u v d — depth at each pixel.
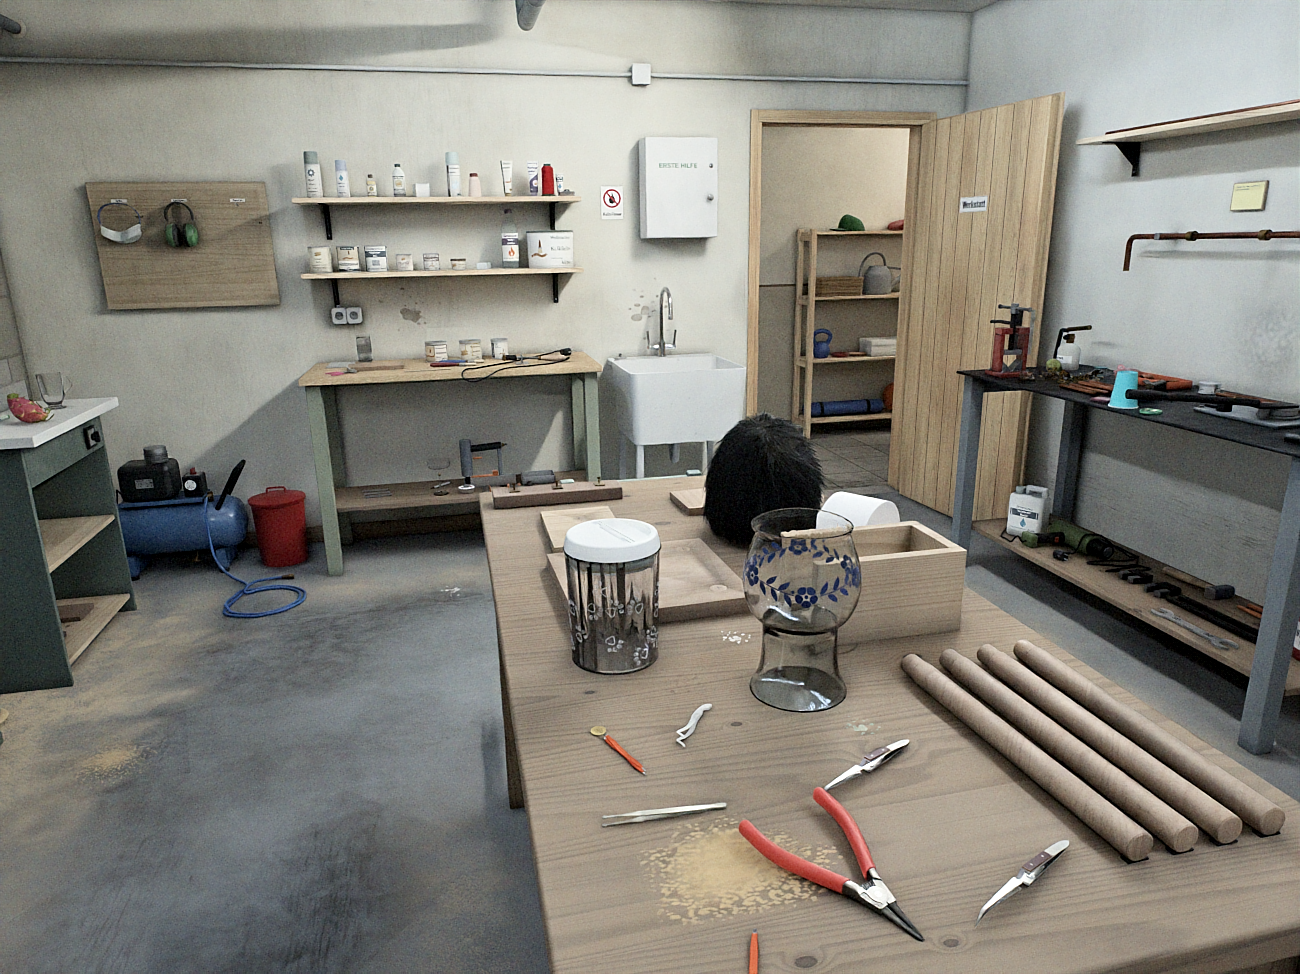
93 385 3.980
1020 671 1.142
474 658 3.125
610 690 1.173
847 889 0.795
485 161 4.104
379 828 2.221
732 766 0.999
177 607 3.615
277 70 3.815
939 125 4.354
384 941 1.860
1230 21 3.022
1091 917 0.769
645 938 0.755
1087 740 1.017
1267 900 0.785
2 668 2.905
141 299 3.896
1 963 1.819
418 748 2.571
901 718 1.093
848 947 0.741
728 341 4.607
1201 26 3.136
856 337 6.594
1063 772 0.924
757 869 0.834
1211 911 0.774
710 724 1.087
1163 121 3.331
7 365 3.738
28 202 3.736
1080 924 0.762
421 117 3.993
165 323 3.980
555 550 1.678
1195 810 0.875
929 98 4.505
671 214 4.215
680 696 1.155
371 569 4.001
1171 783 0.908
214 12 3.706
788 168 6.137
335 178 3.979
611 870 0.837
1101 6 3.590
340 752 2.558
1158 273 3.410
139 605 3.642
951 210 4.332
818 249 6.343
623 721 1.097
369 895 1.992
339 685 2.949
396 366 3.897
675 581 1.477
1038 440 4.190
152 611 3.579
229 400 4.128
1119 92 3.532
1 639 2.880
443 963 1.800
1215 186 3.131
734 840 0.875
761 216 6.184
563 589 1.451
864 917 0.774
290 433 4.230
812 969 0.720
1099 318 3.737
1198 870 0.824
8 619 2.868
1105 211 3.656
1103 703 1.069
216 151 3.844
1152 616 2.901
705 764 1.004
